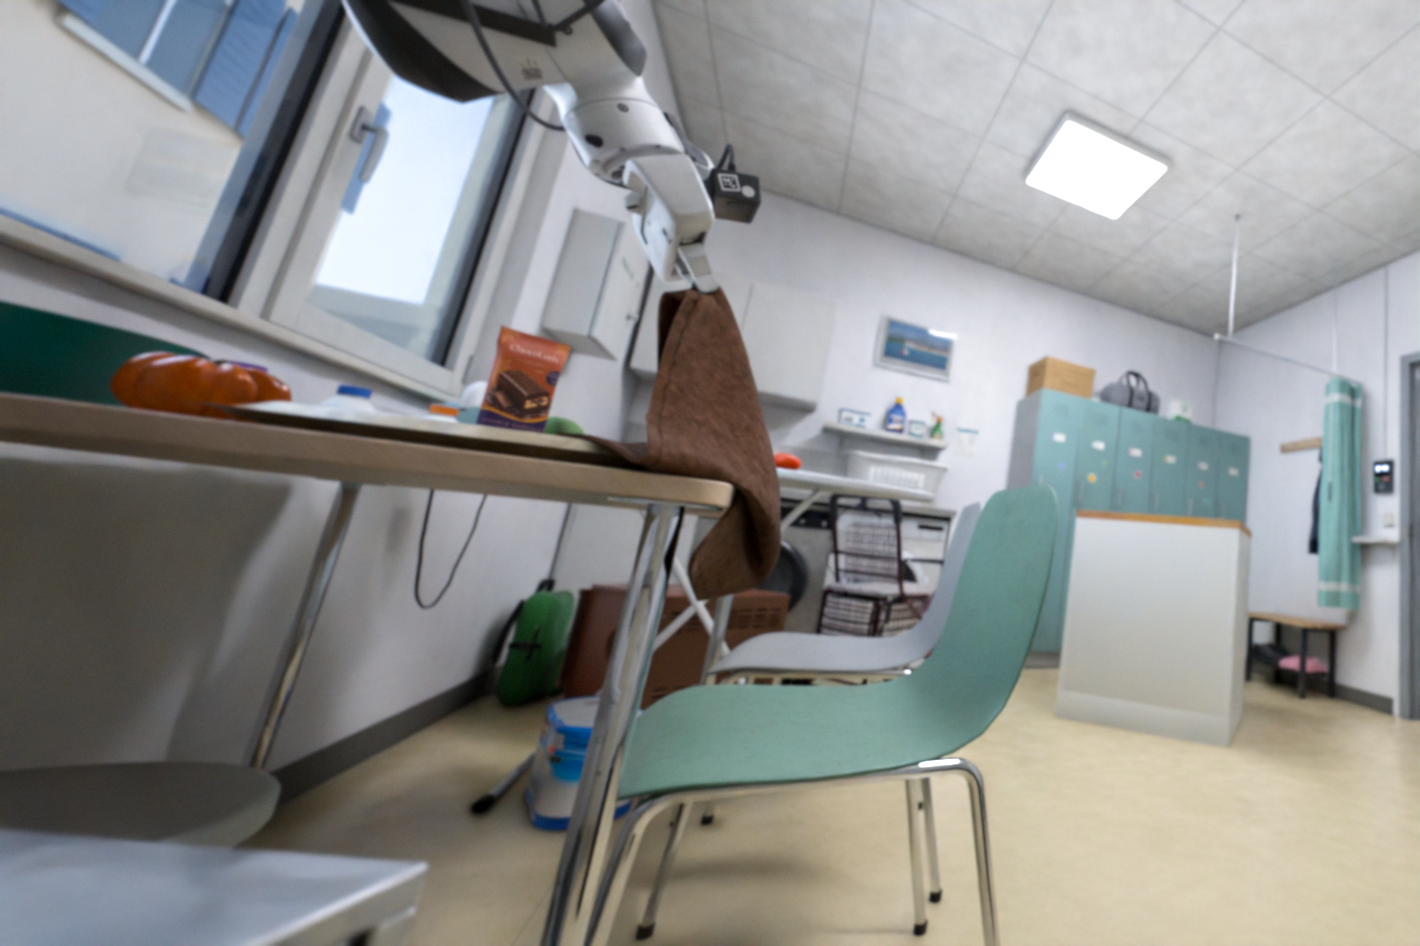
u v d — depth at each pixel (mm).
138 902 217
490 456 477
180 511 970
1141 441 4263
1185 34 2360
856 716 872
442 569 1758
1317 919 1243
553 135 1978
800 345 3395
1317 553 3867
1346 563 3524
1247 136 2878
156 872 234
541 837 1277
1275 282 4278
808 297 3447
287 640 1128
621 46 548
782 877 1213
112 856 241
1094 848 1459
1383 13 2197
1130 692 2554
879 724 841
